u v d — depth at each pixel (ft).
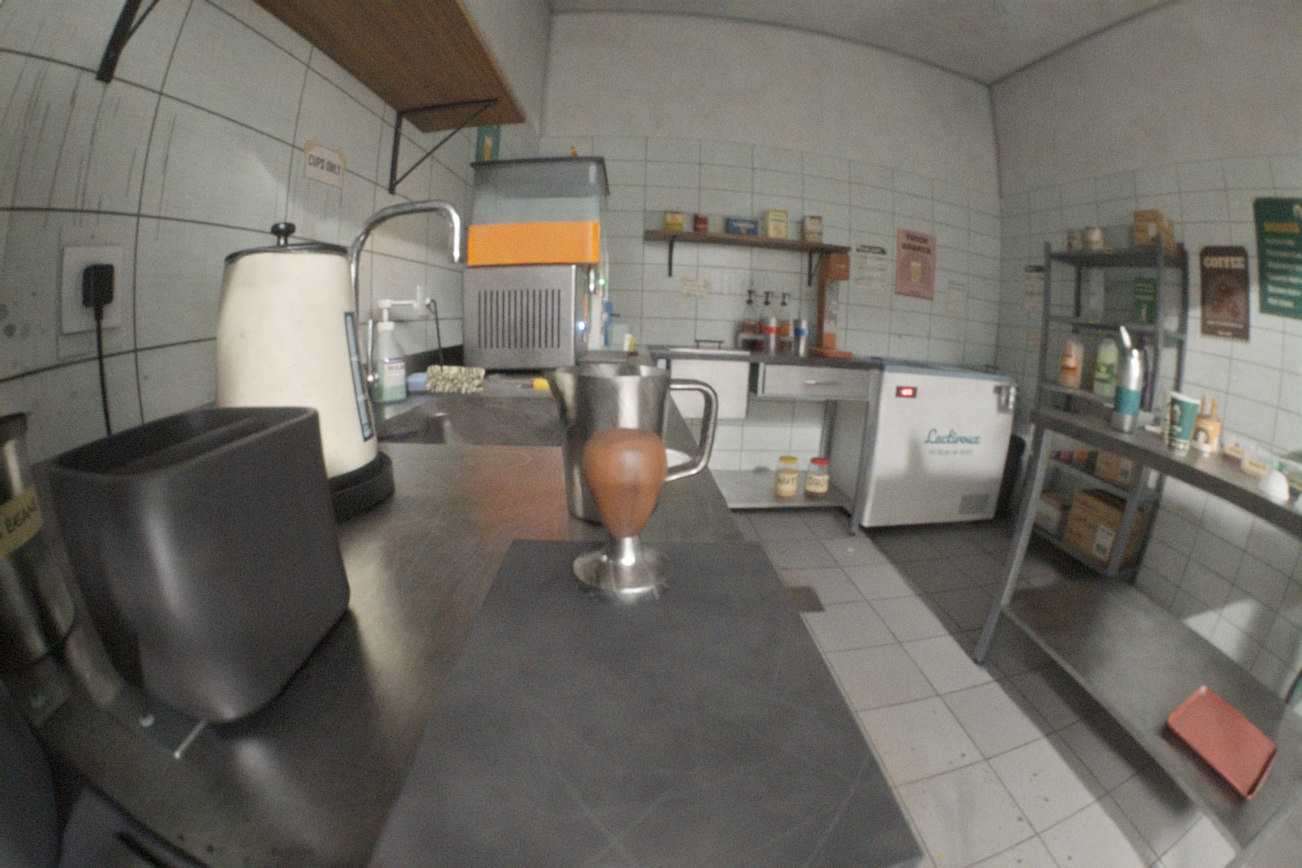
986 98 7.698
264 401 0.960
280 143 1.661
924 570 6.632
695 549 1.027
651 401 1.131
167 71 0.792
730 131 7.962
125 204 0.853
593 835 0.378
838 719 0.536
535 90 7.005
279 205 1.790
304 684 0.540
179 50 0.796
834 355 7.661
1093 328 6.233
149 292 1.081
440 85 2.465
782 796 0.425
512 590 0.837
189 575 0.374
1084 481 6.567
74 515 0.306
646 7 7.055
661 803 0.423
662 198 8.254
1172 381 4.525
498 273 3.855
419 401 2.795
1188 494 4.181
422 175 3.438
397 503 1.243
